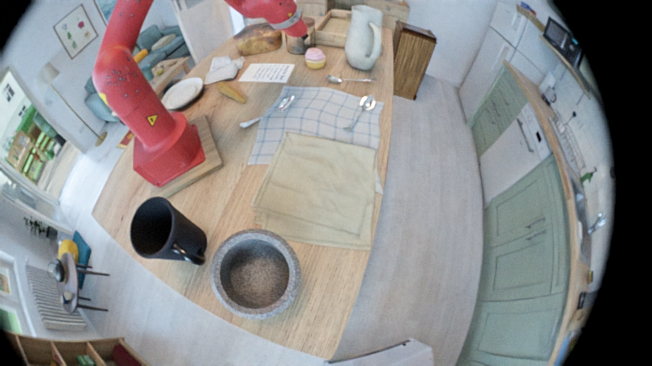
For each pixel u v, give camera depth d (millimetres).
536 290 342
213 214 354
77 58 1128
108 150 1793
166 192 369
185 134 345
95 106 1538
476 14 847
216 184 381
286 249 242
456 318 853
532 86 579
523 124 651
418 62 1290
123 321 976
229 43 680
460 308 878
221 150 417
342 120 425
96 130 1979
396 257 1106
